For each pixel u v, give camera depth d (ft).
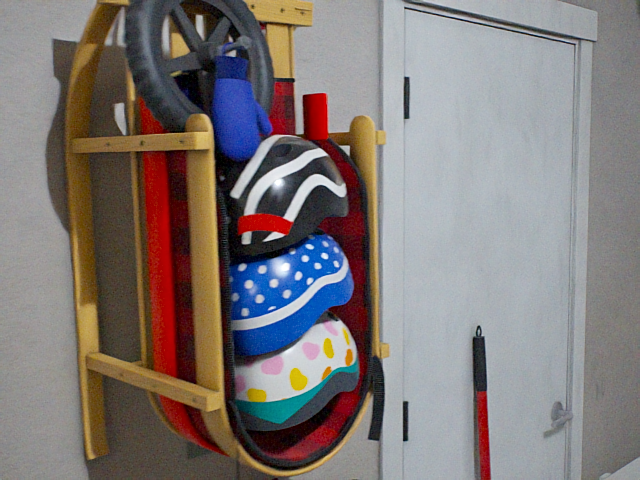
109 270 4.317
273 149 3.609
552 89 7.607
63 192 4.098
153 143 3.530
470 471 7.006
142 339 3.906
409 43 6.025
